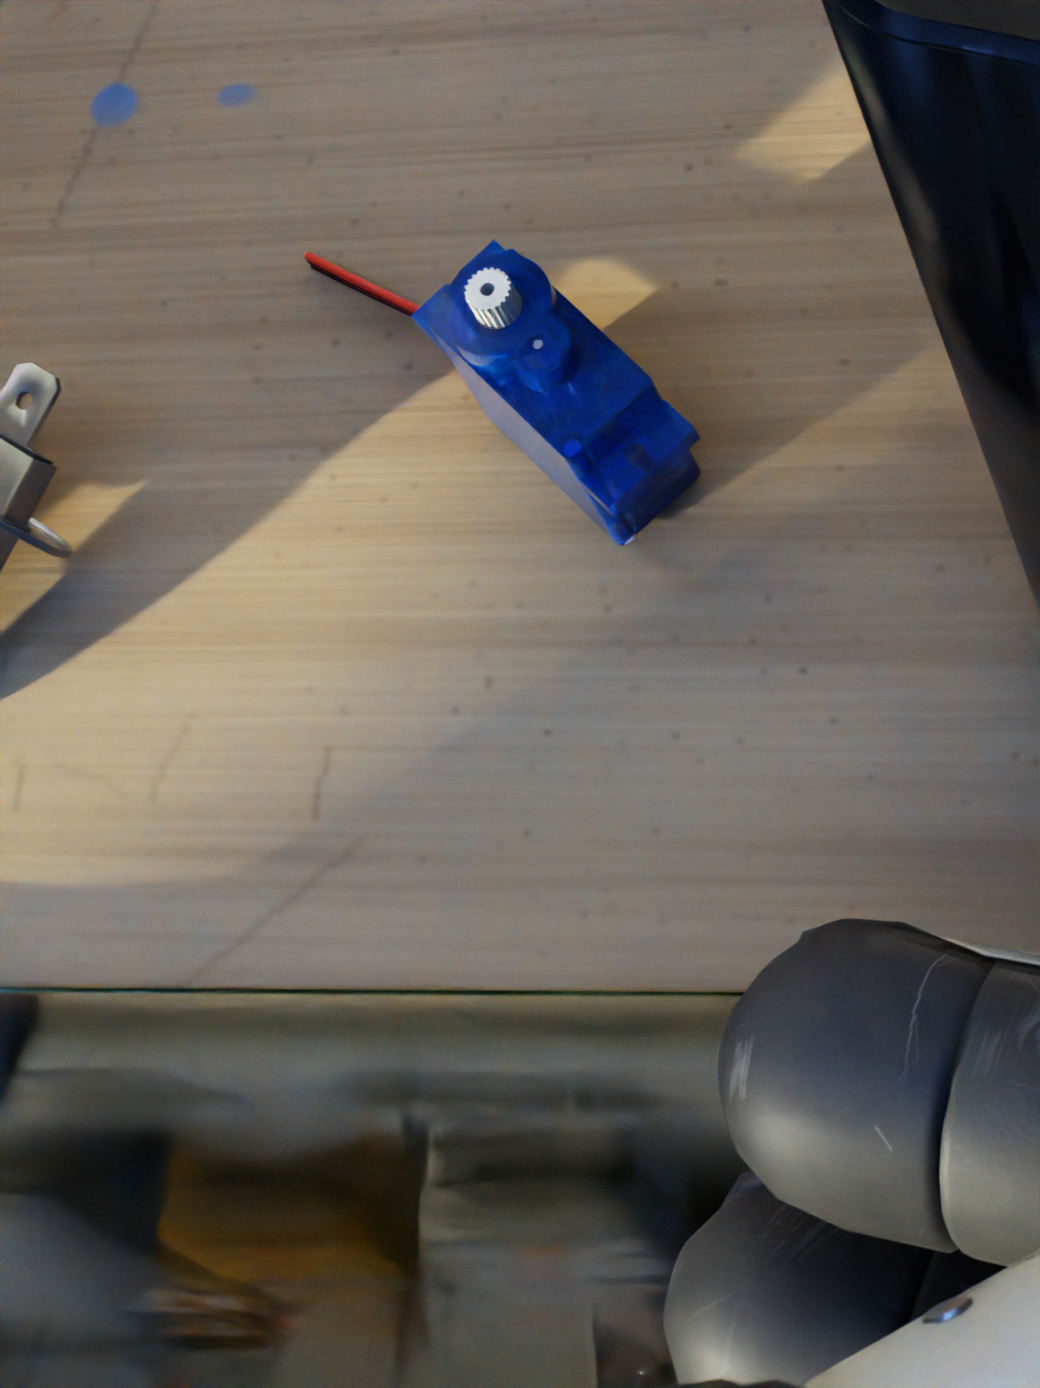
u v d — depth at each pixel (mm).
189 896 362
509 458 370
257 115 396
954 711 346
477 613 365
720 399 366
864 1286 228
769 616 355
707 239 374
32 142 403
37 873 368
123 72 403
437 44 393
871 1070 210
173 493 380
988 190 246
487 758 358
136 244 394
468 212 383
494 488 370
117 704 373
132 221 395
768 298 369
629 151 380
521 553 366
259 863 361
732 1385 137
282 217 390
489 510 369
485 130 387
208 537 377
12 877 368
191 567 376
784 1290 229
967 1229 210
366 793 361
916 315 363
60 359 391
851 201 371
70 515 383
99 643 376
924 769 345
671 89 382
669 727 354
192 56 401
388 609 368
